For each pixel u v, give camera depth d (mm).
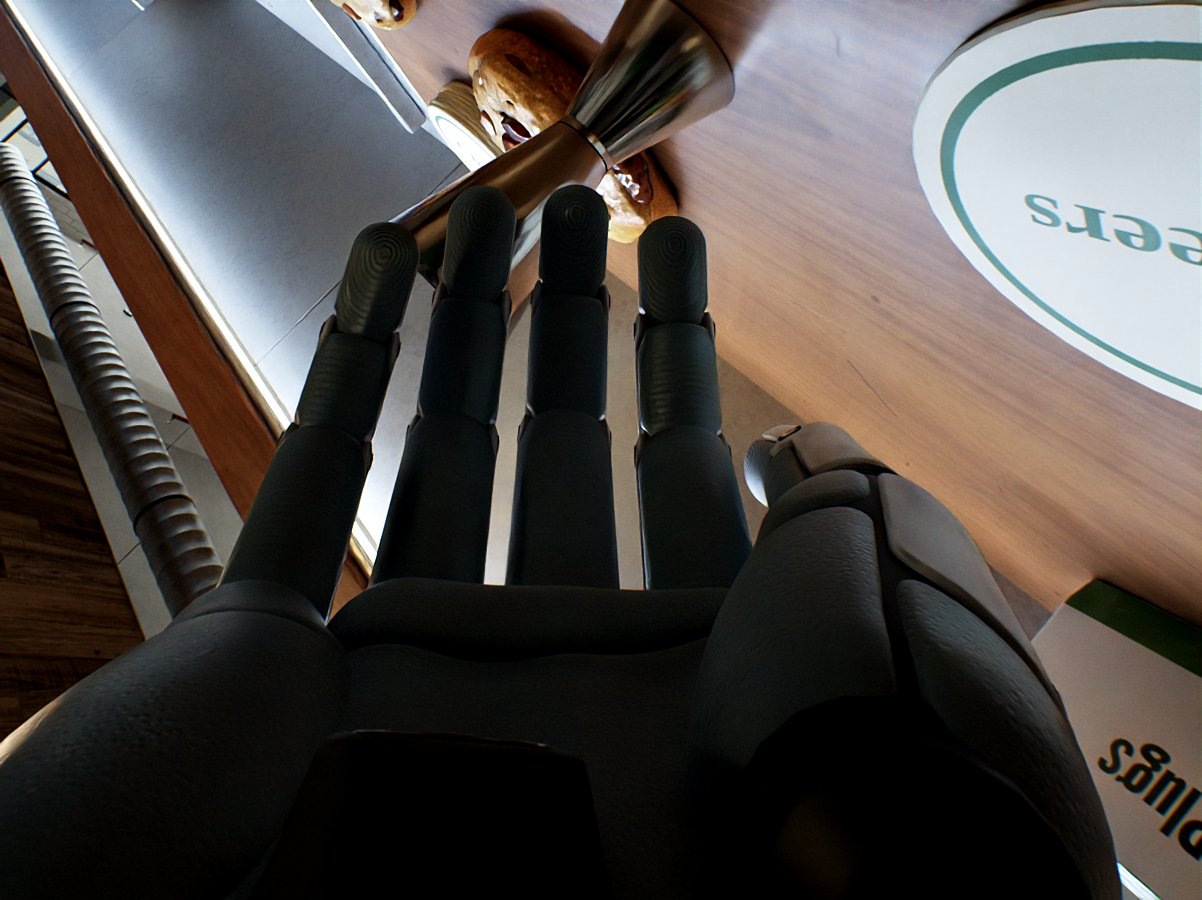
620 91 179
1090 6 95
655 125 182
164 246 662
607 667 75
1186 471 163
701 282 145
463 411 133
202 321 594
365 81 673
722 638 57
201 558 3664
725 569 103
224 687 53
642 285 148
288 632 67
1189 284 118
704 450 127
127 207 700
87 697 51
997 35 109
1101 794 207
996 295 166
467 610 82
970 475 267
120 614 2663
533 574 106
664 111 180
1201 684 209
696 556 105
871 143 158
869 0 127
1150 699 214
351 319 126
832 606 50
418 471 119
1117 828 200
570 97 247
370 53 510
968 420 231
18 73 931
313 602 93
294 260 608
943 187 146
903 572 56
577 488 120
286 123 703
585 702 66
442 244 167
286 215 639
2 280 4036
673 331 141
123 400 4395
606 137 181
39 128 840
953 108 127
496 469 453
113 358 4690
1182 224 110
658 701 70
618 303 475
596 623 81
